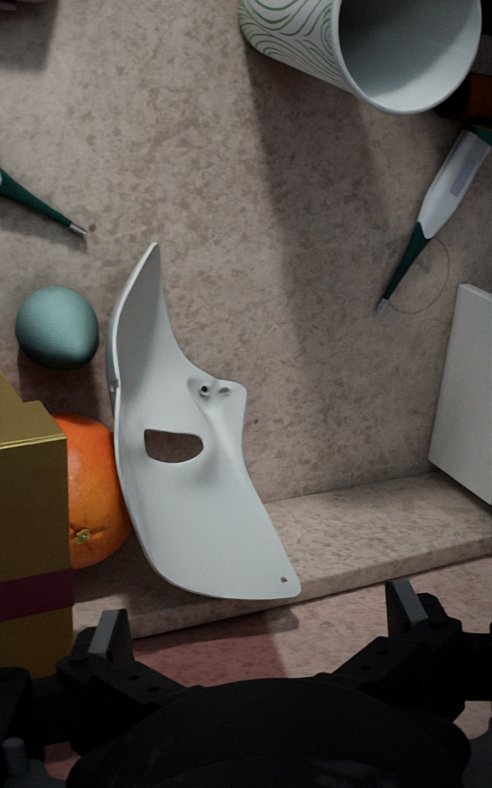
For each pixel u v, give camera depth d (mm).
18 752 202
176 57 473
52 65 446
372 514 611
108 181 483
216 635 511
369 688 203
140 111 476
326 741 145
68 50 446
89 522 464
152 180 494
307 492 627
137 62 465
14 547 352
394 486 648
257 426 587
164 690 213
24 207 467
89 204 483
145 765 149
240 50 488
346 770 137
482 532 601
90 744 240
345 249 568
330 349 591
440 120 564
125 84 467
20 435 343
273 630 520
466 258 615
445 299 619
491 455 608
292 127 520
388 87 444
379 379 619
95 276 500
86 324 458
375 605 550
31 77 443
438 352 634
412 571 576
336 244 563
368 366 610
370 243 574
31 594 363
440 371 642
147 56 466
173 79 477
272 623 526
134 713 211
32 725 238
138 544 553
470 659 240
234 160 511
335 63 401
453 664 242
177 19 465
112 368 432
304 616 535
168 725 159
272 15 441
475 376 614
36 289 487
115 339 434
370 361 609
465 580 582
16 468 340
